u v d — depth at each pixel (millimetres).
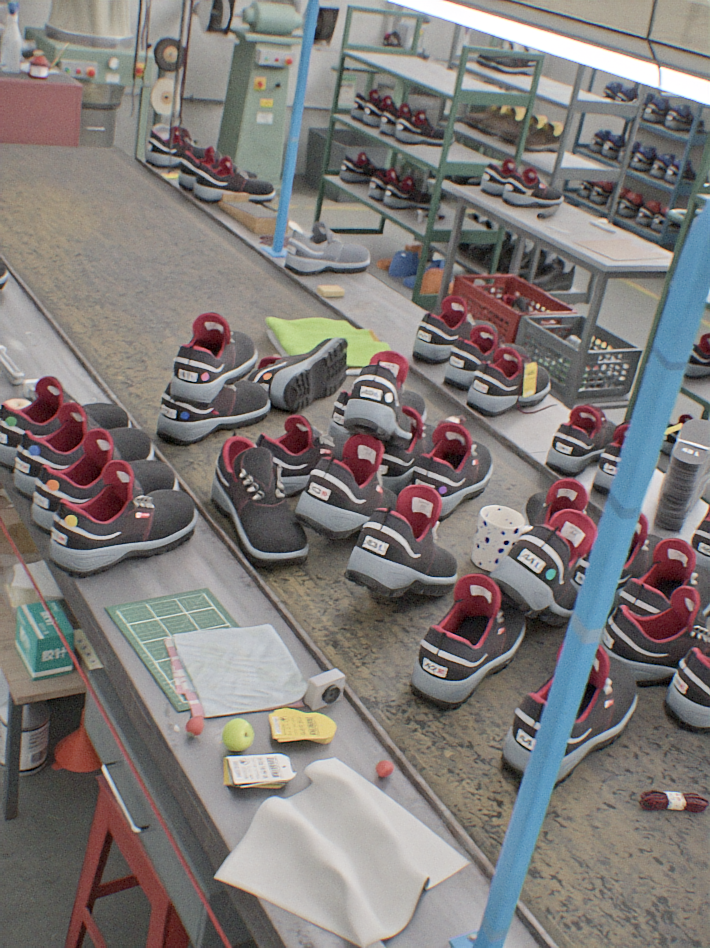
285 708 1705
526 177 4840
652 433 1053
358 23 7757
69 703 2791
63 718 2741
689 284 993
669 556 2041
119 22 6424
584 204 7786
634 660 1873
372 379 2039
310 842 1429
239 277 3436
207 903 1478
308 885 1413
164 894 1761
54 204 3789
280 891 1400
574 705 1191
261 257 3646
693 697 1793
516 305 5077
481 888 1458
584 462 2587
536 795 1236
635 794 1665
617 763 1720
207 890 1553
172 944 1798
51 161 4268
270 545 2001
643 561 2118
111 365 2711
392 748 1650
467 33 7886
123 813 1712
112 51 6374
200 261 3510
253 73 7024
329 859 1404
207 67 7405
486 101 4999
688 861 1561
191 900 1601
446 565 2014
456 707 1764
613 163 7545
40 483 1974
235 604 1925
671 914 1471
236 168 4110
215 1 6845
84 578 1920
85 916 2041
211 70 7426
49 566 2029
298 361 2682
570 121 5256
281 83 7139
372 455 2111
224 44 7389
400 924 1379
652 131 7814
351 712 1724
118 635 1798
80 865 2360
